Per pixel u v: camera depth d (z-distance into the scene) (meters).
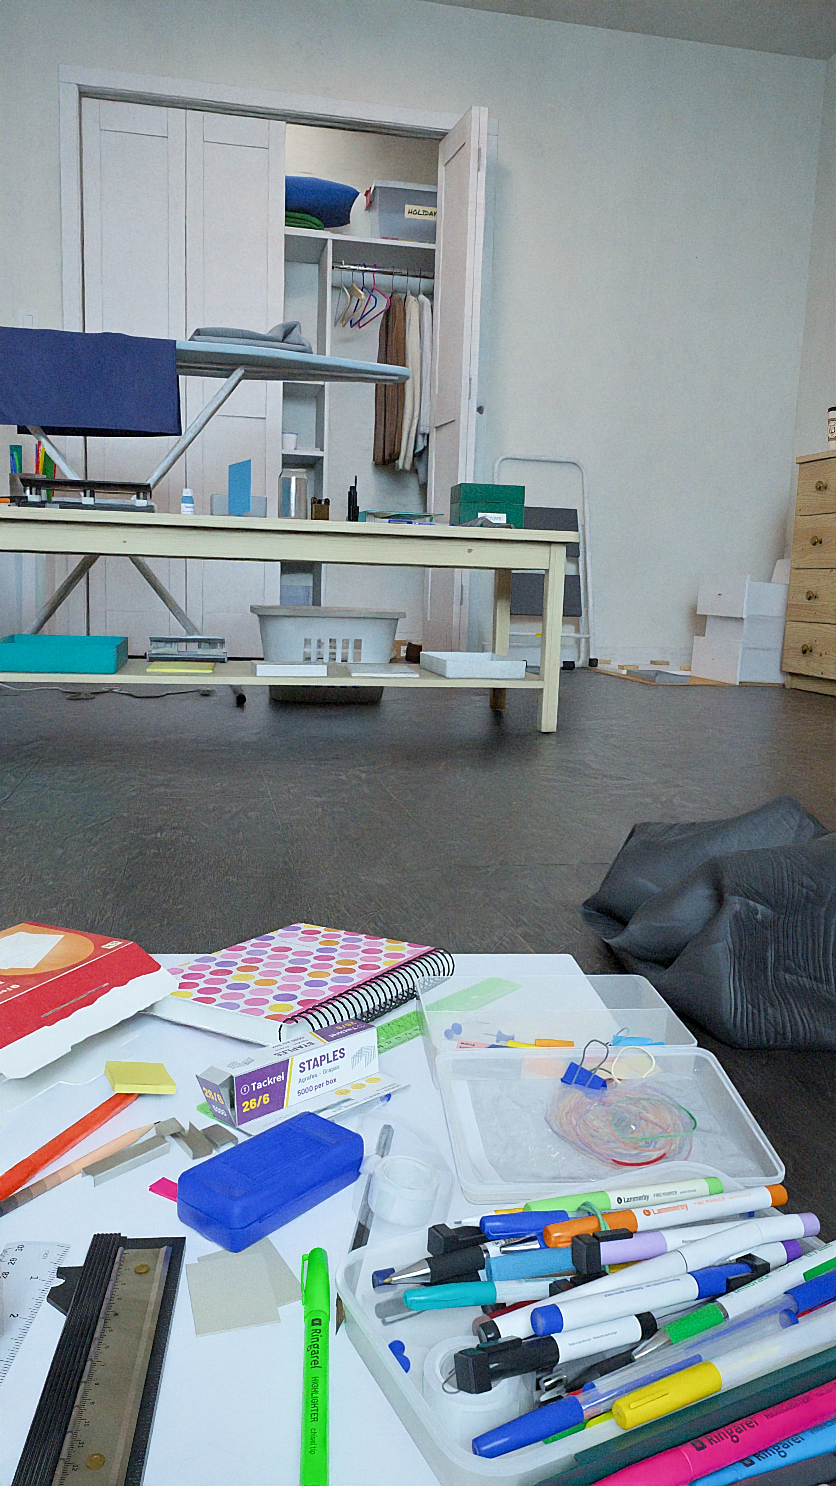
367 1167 0.593
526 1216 0.474
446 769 1.898
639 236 4.208
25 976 0.712
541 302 4.171
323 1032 0.685
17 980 0.705
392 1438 0.406
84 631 4.011
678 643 4.517
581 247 4.169
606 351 4.254
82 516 2.095
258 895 1.111
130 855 1.252
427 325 4.276
